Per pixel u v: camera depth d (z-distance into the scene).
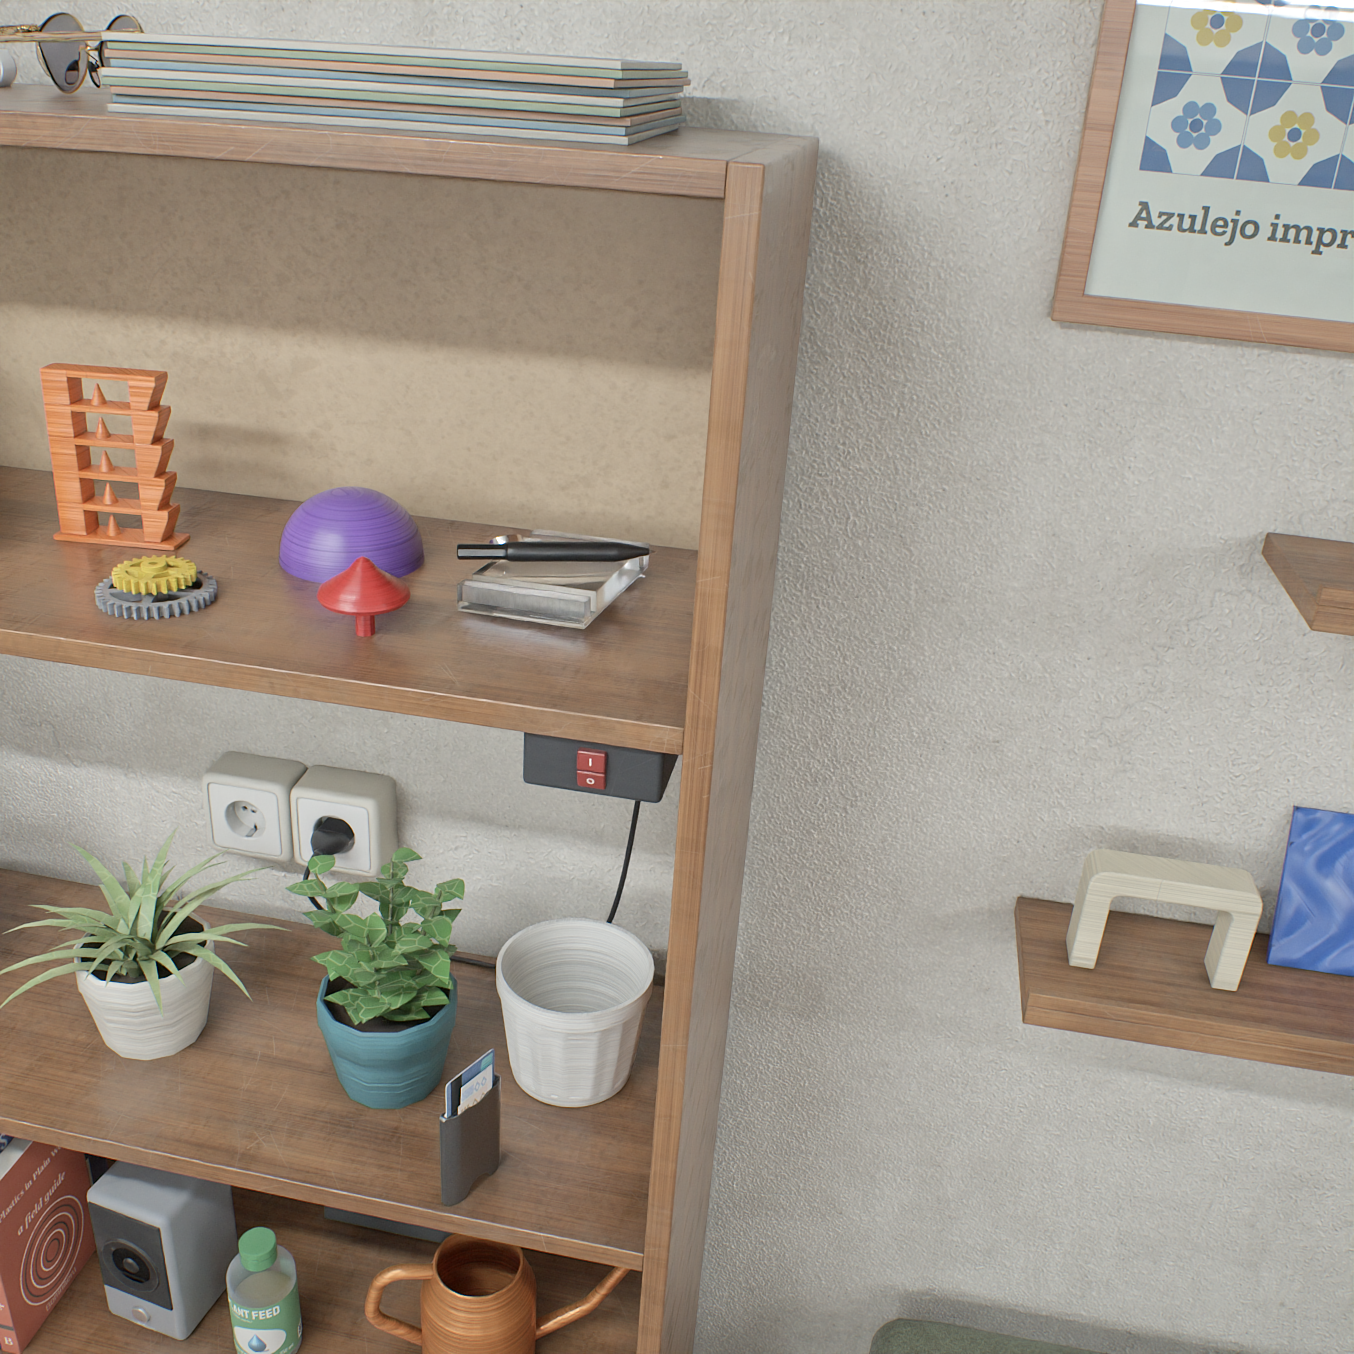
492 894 1.215
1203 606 0.980
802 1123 1.259
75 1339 1.186
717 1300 1.383
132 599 0.851
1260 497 0.939
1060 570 0.989
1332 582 0.854
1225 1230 1.219
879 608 1.029
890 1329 1.255
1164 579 0.977
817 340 0.953
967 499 0.980
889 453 0.977
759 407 0.726
